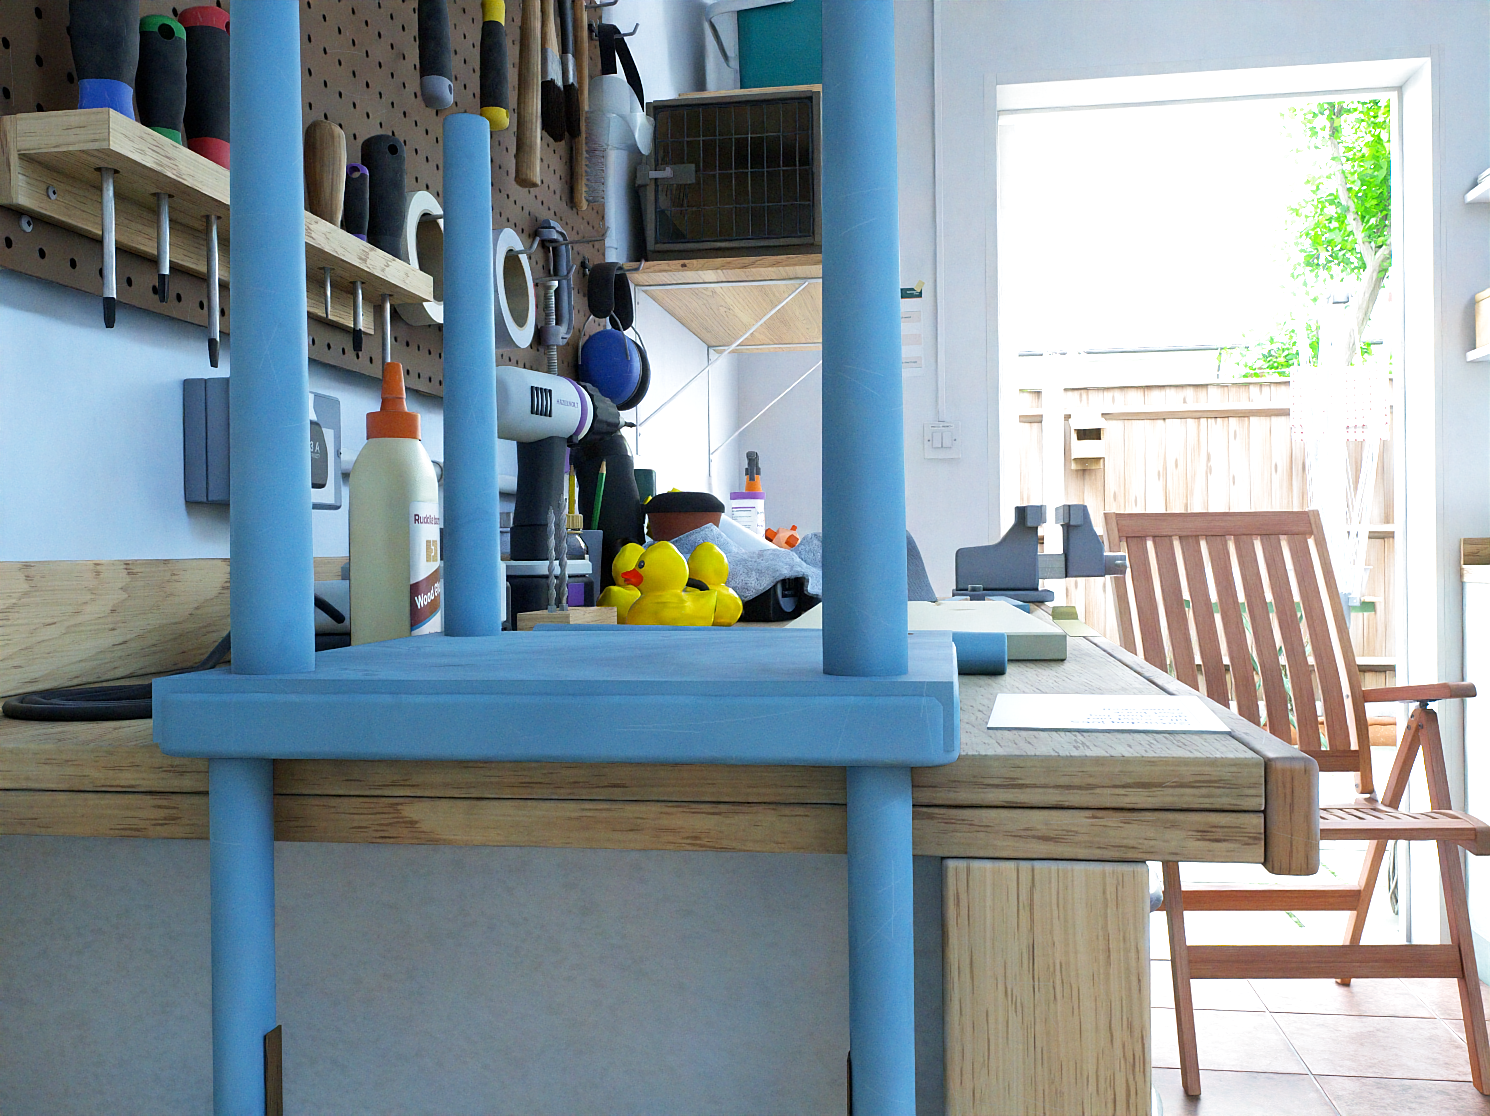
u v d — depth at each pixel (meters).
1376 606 6.675
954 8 3.127
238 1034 0.472
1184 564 2.888
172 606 0.829
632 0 2.167
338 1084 0.541
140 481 0.833
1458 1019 2.657
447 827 0.487
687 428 2.584
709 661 0.517
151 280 0.803
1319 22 3.003
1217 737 0.490
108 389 0.802
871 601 0.448
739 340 2.138
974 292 3.124
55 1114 0.561
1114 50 3.072
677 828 0.474
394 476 0.726
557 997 0.527
